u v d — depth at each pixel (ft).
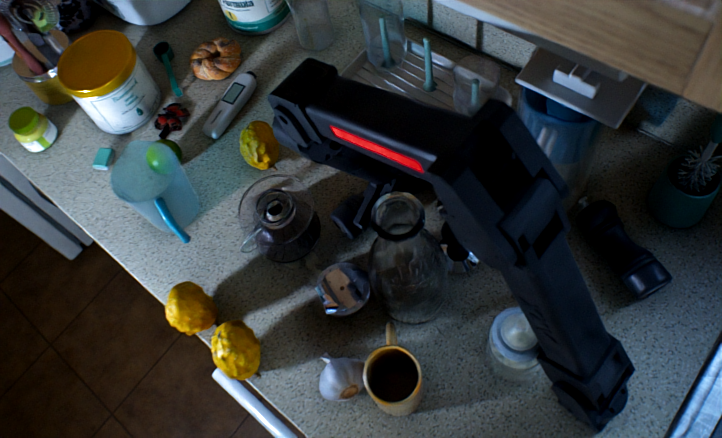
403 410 2.485
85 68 3.404
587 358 2.059
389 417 2.593
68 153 3.657
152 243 3.236
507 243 1.661
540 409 2.505
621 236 2.672
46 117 3.681
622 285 2.695
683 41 1.237
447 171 1.594
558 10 1.398
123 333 6.203
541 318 1.960
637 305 2.641
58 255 6.818
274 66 3.712
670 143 2.983
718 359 2.468
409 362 2.588
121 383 5.942
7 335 6.428
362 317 2.832
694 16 1.180
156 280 3.121
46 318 6.447
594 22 1.354
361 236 3.039
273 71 3.693
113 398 5.881
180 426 5.634
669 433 2.372
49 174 3.601
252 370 2.678
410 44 3.548
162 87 3.791
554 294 1.857
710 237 2.731
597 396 2.119
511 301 2.744
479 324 2.718
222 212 3.255
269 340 2.856
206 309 2.827
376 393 2.630
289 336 2.848
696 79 1.284
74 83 3.361
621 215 2.855
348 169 2.410
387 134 1.815
